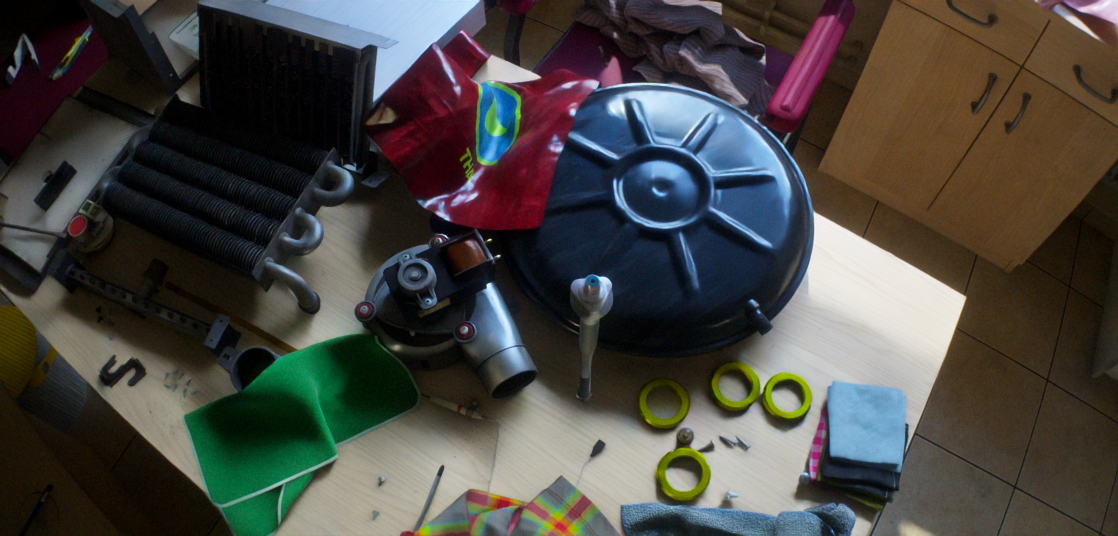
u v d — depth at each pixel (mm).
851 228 1835
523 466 840
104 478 1455
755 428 855
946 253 1801
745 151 929
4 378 1399
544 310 870
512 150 954
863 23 1832
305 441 845
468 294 841
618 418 864
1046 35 1178
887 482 802
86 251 950
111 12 923
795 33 1997
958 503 1514
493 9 2180
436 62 900
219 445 846
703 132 934
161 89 1103
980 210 1643
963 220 1705
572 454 846
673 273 854
